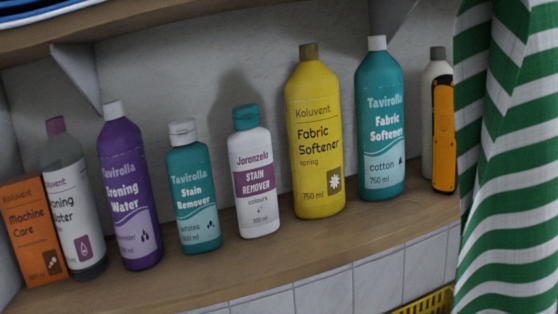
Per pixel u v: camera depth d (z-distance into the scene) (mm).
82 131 563
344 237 514
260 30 612
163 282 466
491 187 221
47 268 468
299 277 475
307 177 553
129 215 470
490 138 175
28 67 510
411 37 693
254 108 509
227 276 466
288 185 692
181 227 510
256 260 493
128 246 480
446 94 528
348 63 669
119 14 343
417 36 697
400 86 557
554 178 197
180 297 435
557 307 842
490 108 177
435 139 565
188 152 487
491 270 237
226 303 711
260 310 736
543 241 205
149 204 494
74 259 461
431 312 876
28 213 442
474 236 227
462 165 202
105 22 341
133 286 461
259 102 641
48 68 521
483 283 242
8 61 399
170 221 638
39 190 445
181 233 514
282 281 469
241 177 520
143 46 564
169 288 453
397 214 547
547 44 183
